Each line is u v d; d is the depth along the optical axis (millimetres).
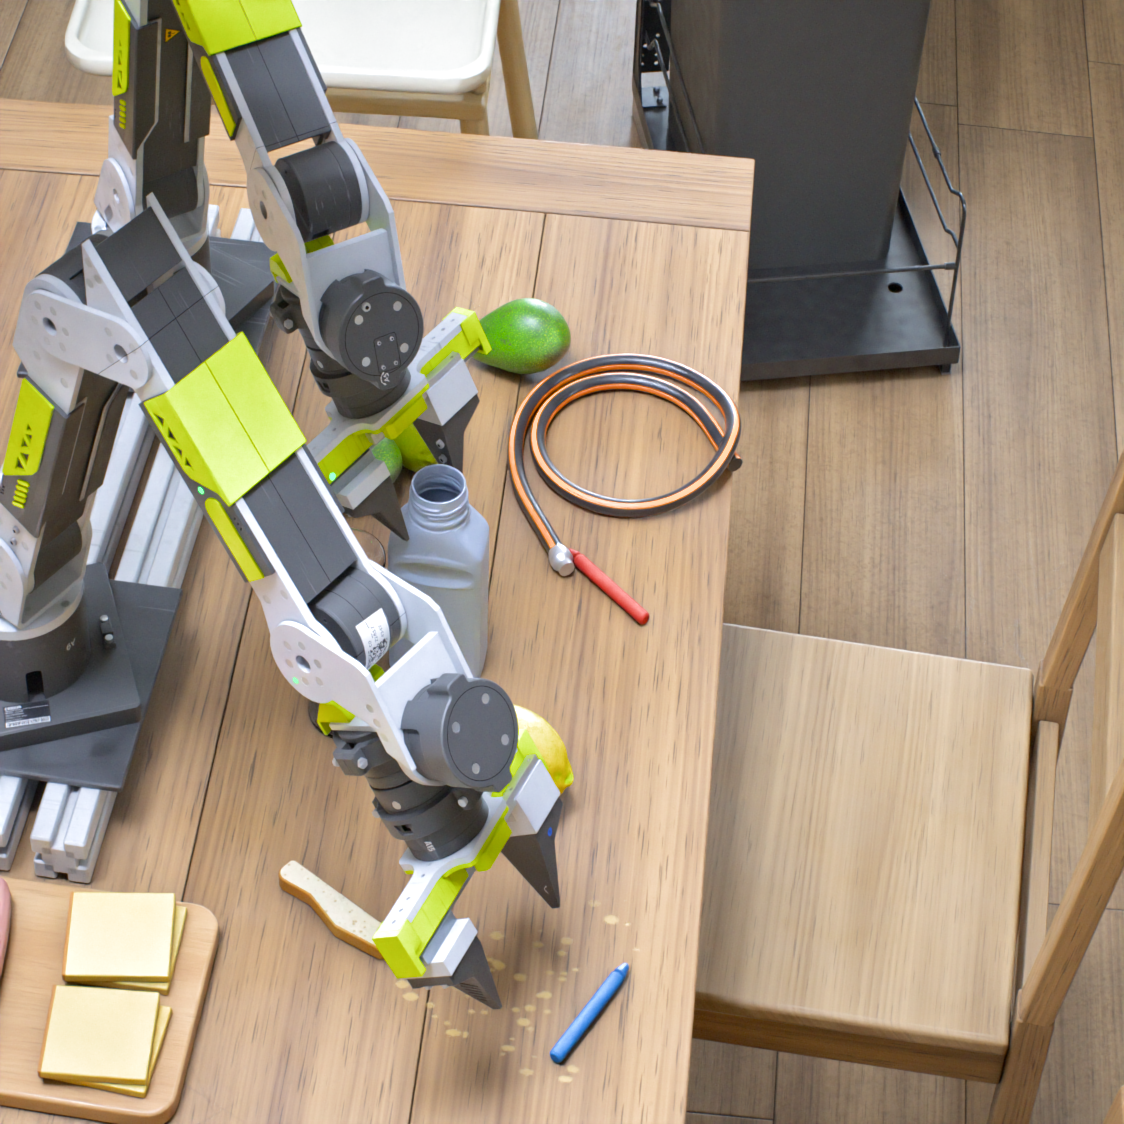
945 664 2531
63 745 1990
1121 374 3511
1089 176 3785
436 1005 1905
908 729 2477
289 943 1936
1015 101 3896
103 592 2071
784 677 2516
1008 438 3425
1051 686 2488
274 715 2078
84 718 1987
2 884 1918
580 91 3879
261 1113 1841
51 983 1887
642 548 2205
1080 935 2160
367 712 1704
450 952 1751
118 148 2169
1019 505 3345
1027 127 3856
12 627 1951
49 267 1708
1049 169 3793
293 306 1908
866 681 2515
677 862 1994
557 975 1924
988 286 3619
